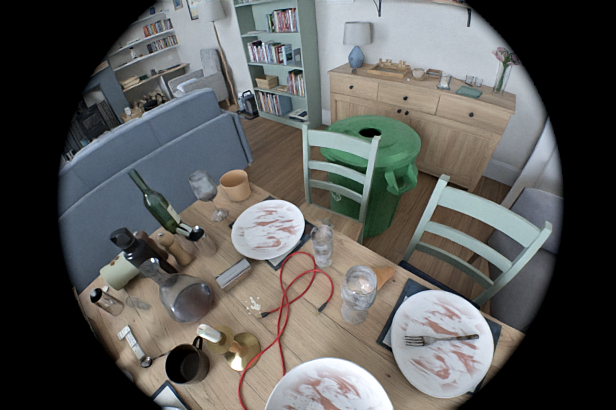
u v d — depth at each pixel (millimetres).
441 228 783
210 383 493
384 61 1980
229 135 1970
